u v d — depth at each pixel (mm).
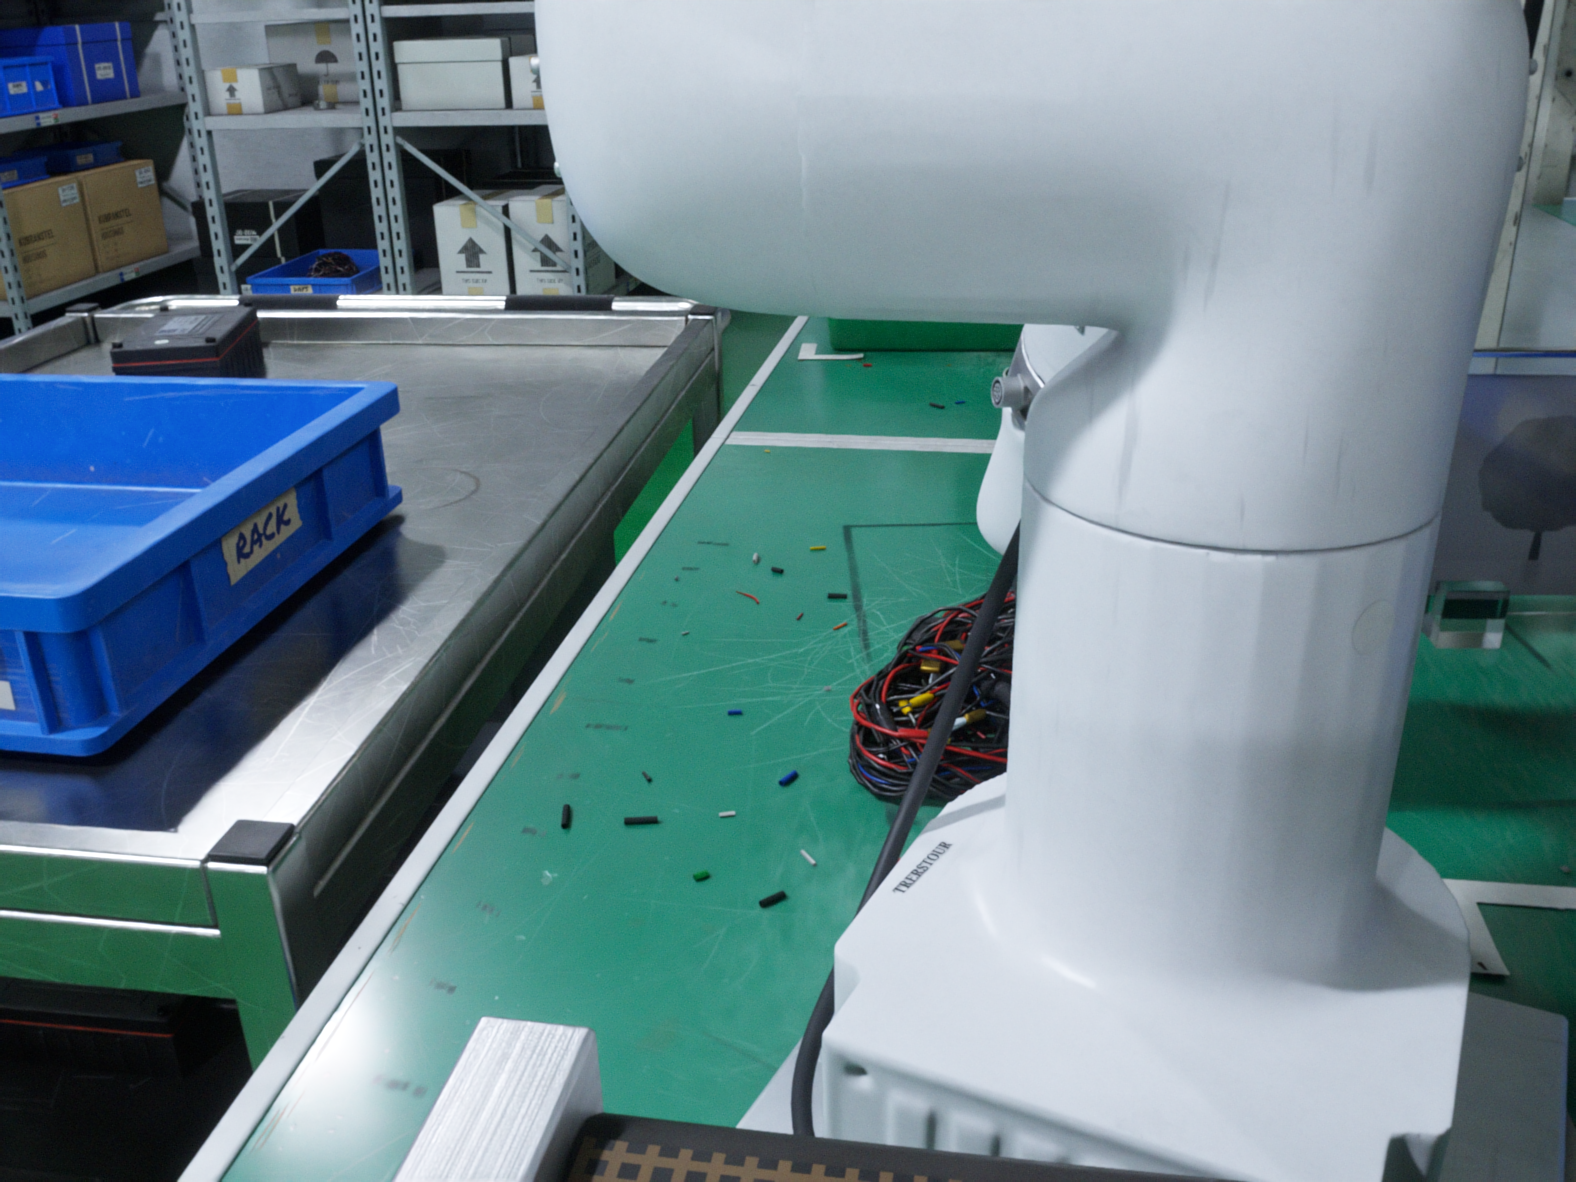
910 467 861
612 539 1182
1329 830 265
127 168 4926
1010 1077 262
